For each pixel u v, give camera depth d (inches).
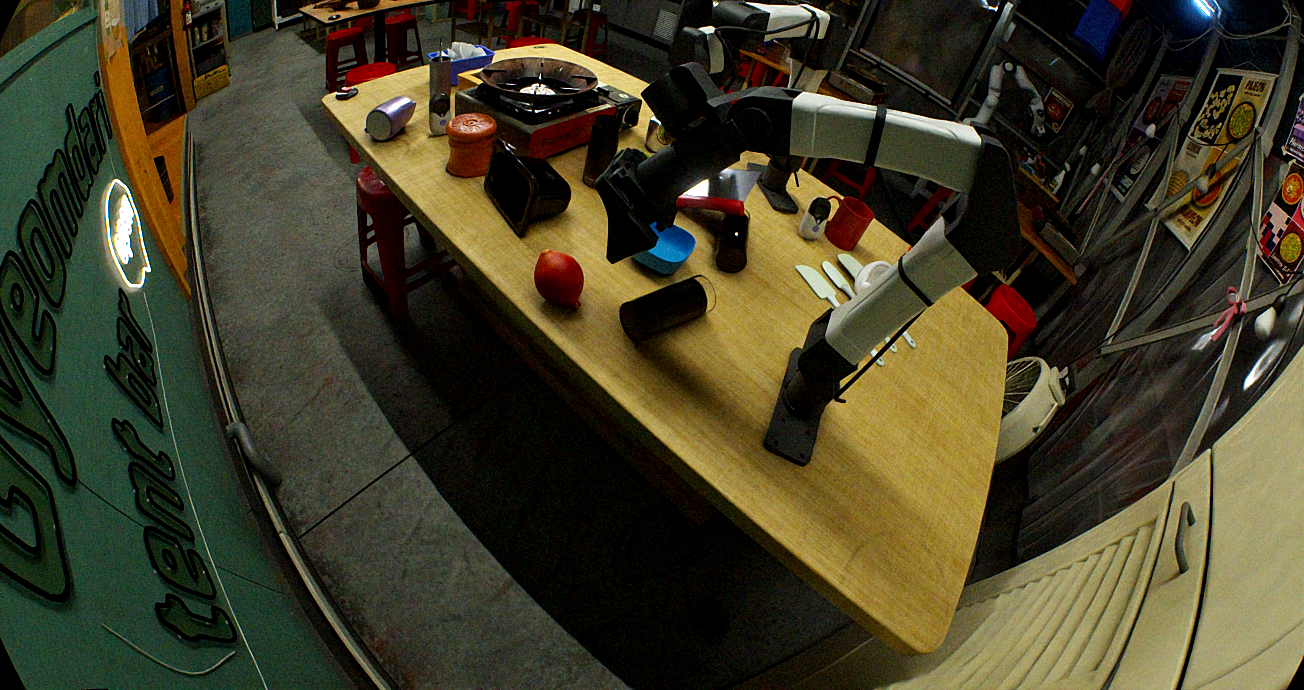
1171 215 36.22
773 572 47.09
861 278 31.30
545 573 41.79
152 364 19.56
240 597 16.92
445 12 153.53
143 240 24.20
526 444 50.50
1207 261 58.69
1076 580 14.45
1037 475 66.49
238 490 27.81
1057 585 16.26
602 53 136.34
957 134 12.10
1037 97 88.12
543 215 29.39
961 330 35.31
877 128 13.55
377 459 44.03
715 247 32.86
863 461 23.80
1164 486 13.37
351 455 43.23
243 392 42.35
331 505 38.95
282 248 58.25
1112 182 64.02
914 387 28.80
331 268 58.59
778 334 28.62
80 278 10.24
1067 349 77.54
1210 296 54.83
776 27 23.74
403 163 31.40
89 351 10.31
